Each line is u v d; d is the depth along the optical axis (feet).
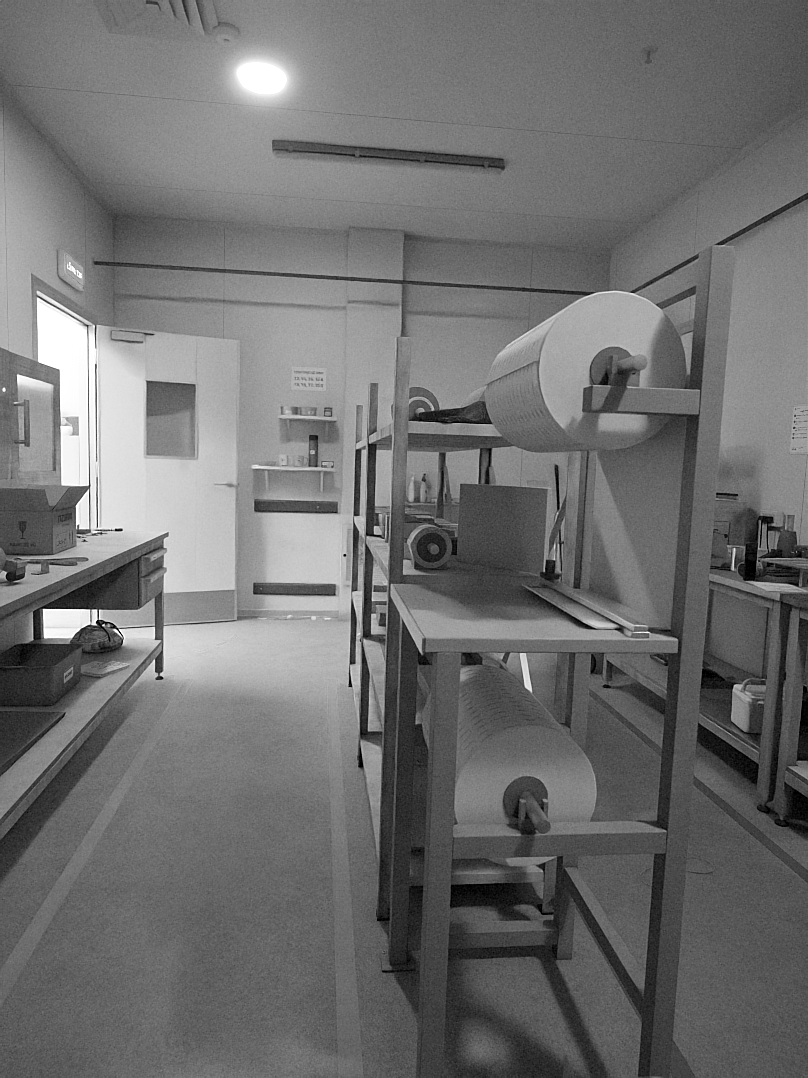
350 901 6.311
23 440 9.951
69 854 6.910
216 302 16.916
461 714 4.480
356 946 5.728
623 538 4.678
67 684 9.431
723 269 3.627
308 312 17.166
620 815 8.073
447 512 18.046
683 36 9.036
